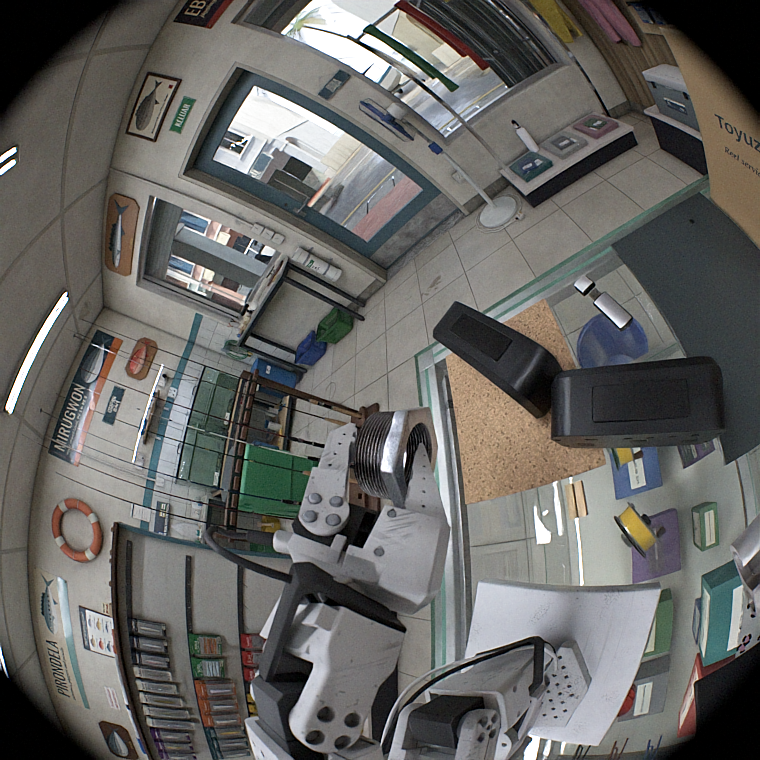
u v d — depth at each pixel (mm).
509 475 245
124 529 795
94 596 1165
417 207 2025
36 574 722
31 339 950
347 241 2317
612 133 765
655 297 160
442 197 1928
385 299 2456
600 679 81
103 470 1852
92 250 1492
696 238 117
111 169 1023
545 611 153
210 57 601
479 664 122
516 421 258
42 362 1212
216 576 1000
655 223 157
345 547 107
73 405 1773
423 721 68
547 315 260
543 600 159
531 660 100
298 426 3049
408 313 2113
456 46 642
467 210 1871
